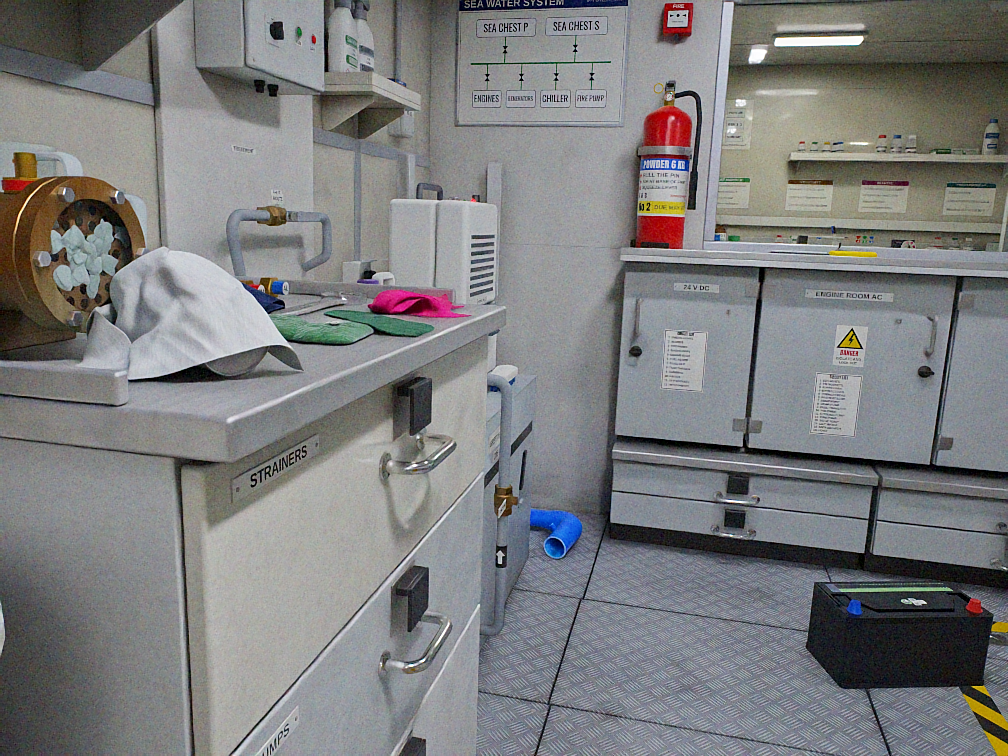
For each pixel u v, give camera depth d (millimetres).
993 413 2213
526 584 2227
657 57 2461
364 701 790
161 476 496
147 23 1137
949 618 1761
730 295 2327
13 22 1054
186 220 1418
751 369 2469
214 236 1504
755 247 2489
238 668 550
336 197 2032
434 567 989
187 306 570
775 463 2335
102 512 513
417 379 842
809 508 2330
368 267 2145
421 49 2544
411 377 845
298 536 623
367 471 751
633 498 2455
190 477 493
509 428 1615
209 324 565
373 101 1884
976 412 2223
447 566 1047
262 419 508
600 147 2552
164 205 1362
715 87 2437
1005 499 2196
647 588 2228
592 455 2748
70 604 533
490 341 2087
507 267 2699
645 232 2390
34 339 691
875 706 1708
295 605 627
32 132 1097
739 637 1977
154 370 565
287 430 541
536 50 2541
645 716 1645
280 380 586
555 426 2761
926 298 2201
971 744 1591
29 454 518
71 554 525
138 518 506
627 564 2382
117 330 610
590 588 2216
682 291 2358
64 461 512
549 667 1815
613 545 2520
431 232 1847
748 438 2401
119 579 519
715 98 2439
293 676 633
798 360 2314
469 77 2609
